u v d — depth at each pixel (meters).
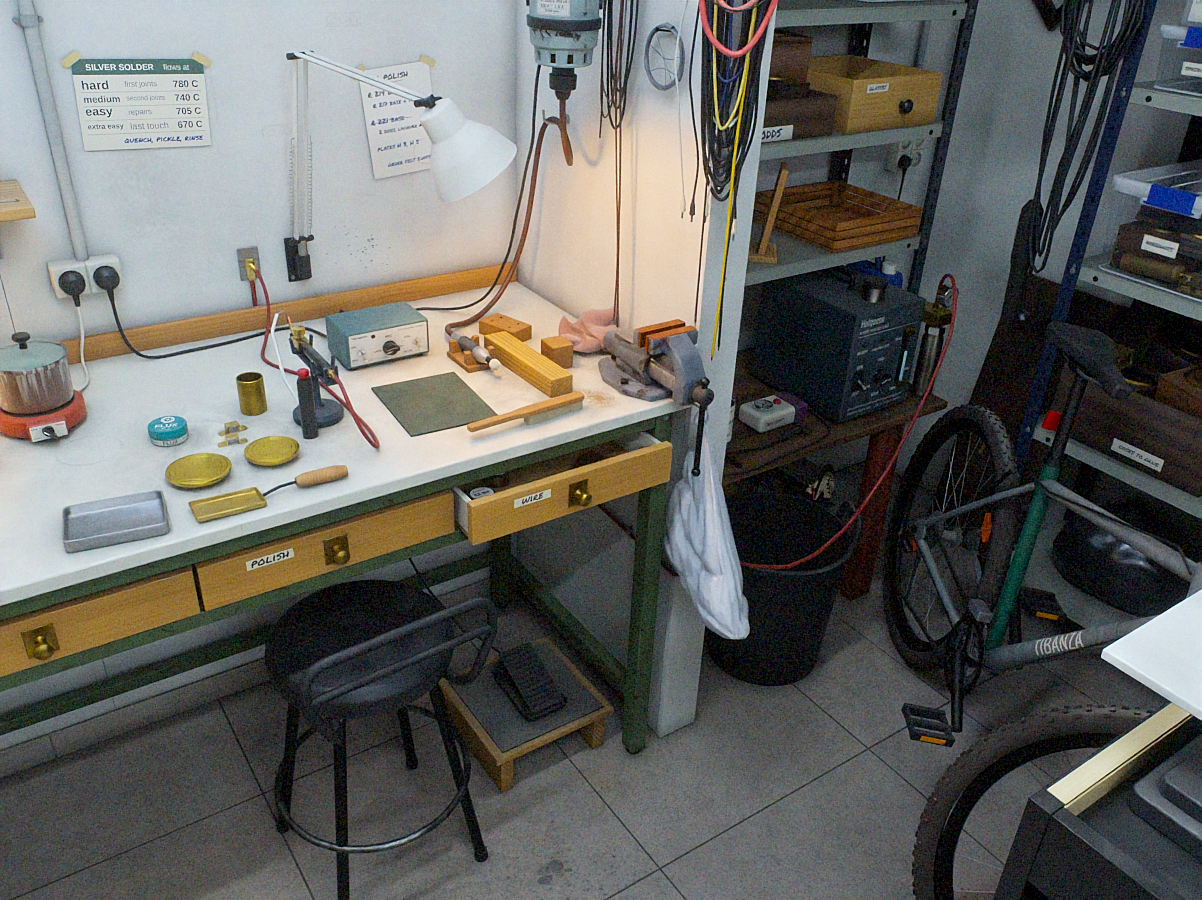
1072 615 2.498
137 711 2.242
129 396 1.730
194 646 2.263
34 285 1.761
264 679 2.403
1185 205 2.024
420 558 2.527
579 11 1.658
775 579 2.277
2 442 1.577
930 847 1.721
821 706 2.413
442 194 1.625
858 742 2.315
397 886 1.936
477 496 1.698
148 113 1.743
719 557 1.802
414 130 2.030
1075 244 2.248
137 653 2.188
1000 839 2.091
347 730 2.283
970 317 3.004
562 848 2.028
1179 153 2.397
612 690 2.432
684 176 1.731
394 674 1.661
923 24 2.707
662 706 2.252
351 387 1.795
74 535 1.361
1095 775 0.868
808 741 2.312
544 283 2.224
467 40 2.016
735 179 1.624
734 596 1.799
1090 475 2.789
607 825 2.082
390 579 2.501
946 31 2.785
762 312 2.567
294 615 1.782
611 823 2.087
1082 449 2.362
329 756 2.214
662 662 2.205
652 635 2.097
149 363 1.847
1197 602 0.897
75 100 1.676
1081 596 2.540
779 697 2.434
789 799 2.161
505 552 2.598
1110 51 2.027
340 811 1.740
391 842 1.778
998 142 2.785
